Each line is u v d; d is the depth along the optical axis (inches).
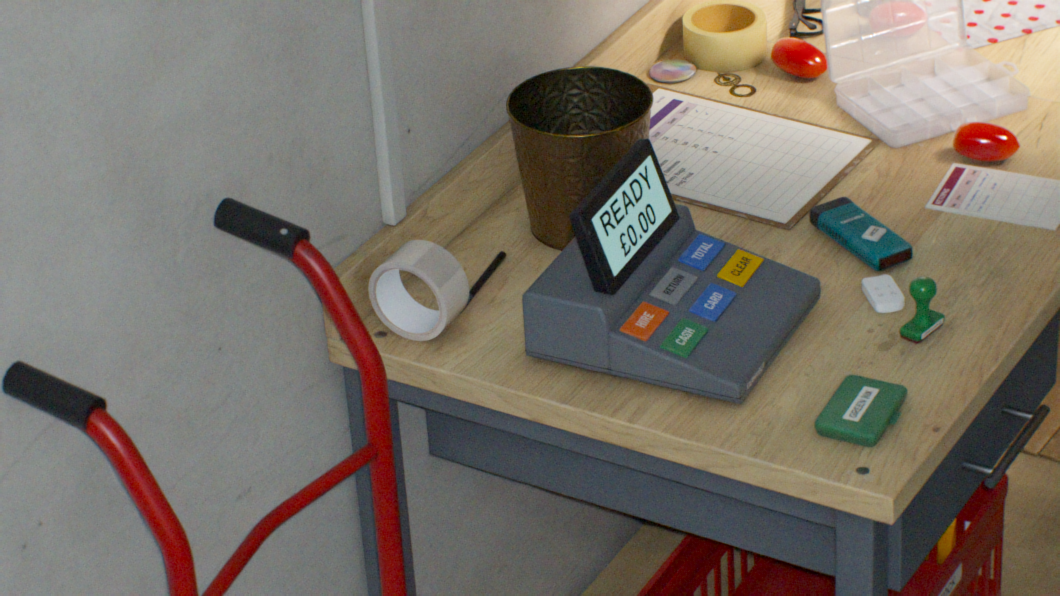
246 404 111.80
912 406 108.89
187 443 108.77
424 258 113.42
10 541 100.32
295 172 111.00
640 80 120.12
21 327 98.00
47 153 97.02
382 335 115.39
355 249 116.33
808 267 118.02
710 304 112.54
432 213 119.46
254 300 110.56
